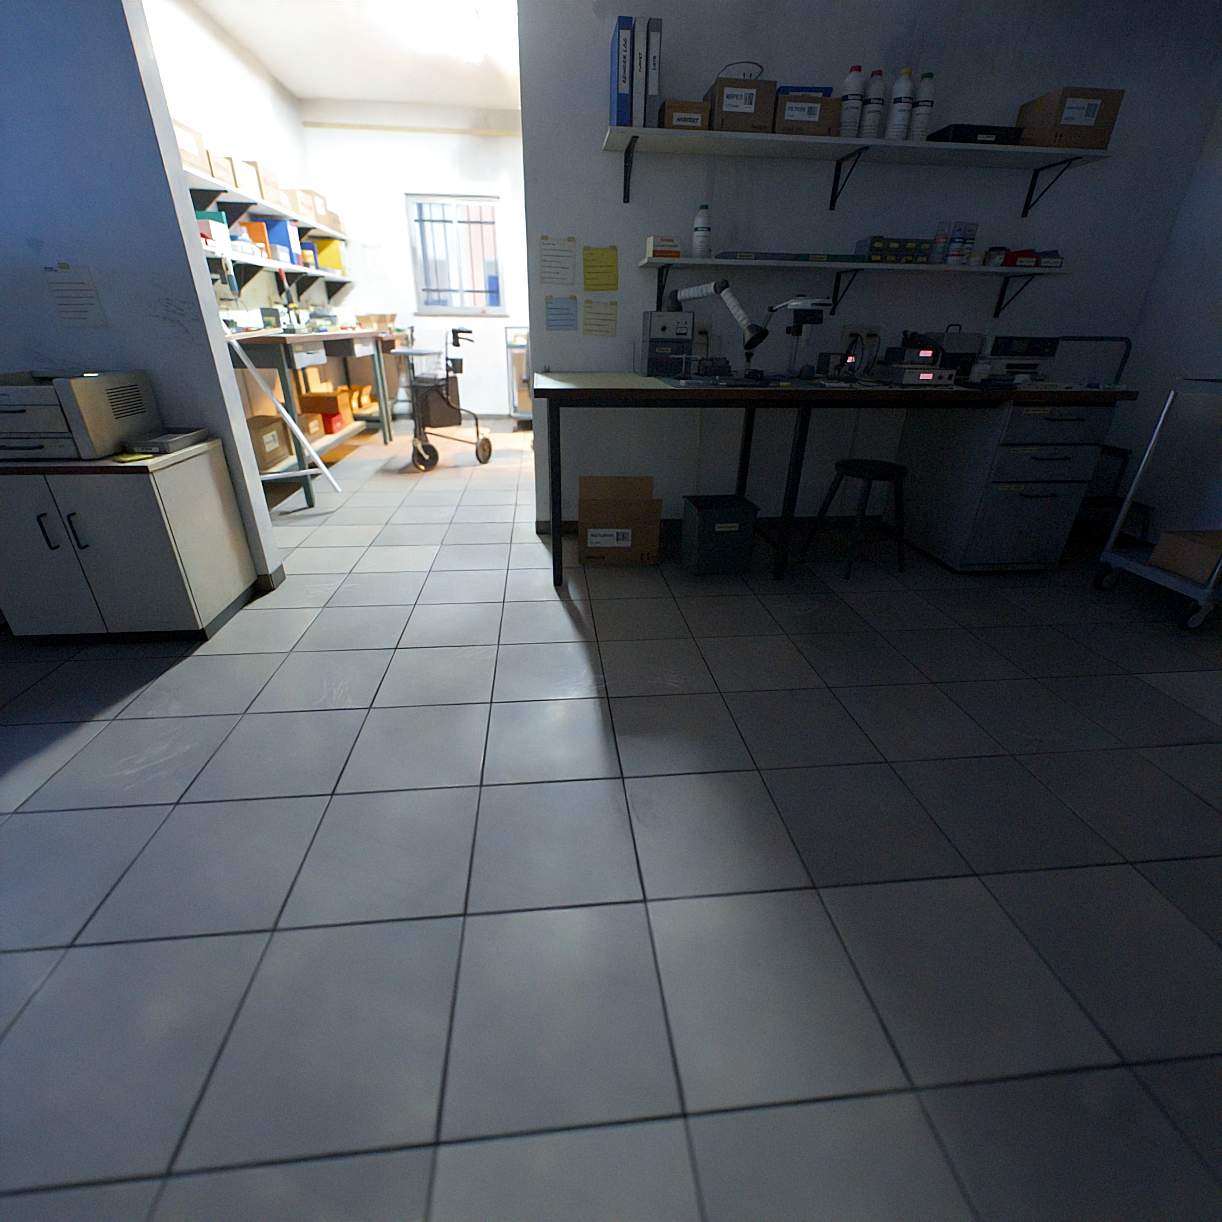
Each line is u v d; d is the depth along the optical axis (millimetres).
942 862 1205
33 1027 902
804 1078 856
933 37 2291
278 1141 782
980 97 2392
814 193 2482
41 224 1772
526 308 6007
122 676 1779
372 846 1220
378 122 5240
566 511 2988
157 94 1720
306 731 1556
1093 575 2624
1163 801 1370
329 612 2184
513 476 4130
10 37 1590
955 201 2548
